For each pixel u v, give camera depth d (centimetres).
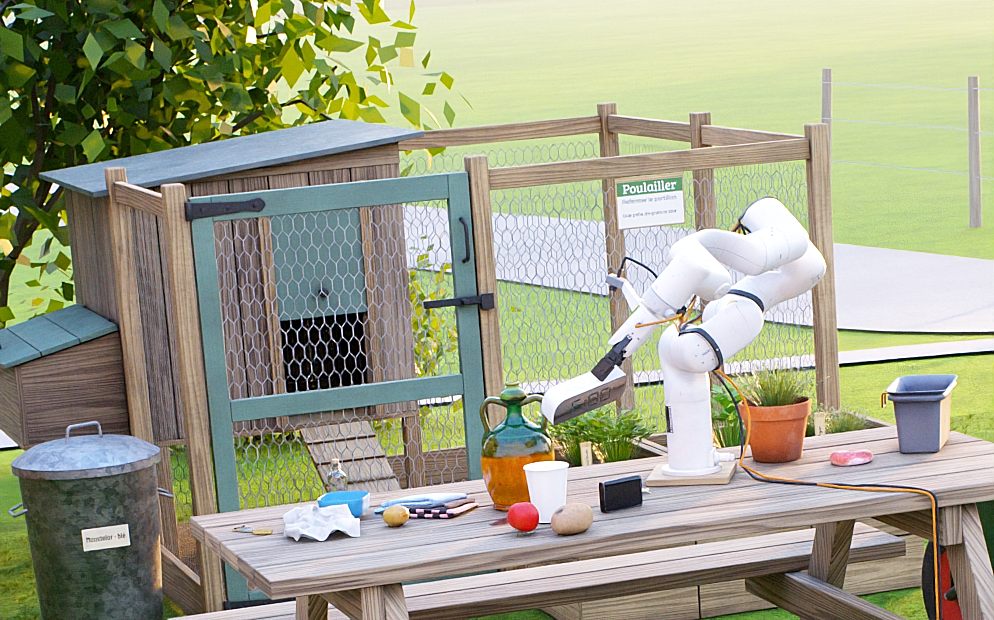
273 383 807.2
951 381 630.2
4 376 906.1
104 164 945.9
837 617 641.6
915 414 616.7
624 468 625.7
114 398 893.9
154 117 1096.2
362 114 1125.7
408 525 581.9
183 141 1133.2
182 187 784.8
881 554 674.1
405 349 908.3
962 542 587.4
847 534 648.5
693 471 604.1
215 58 1078.1
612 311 1022.5
